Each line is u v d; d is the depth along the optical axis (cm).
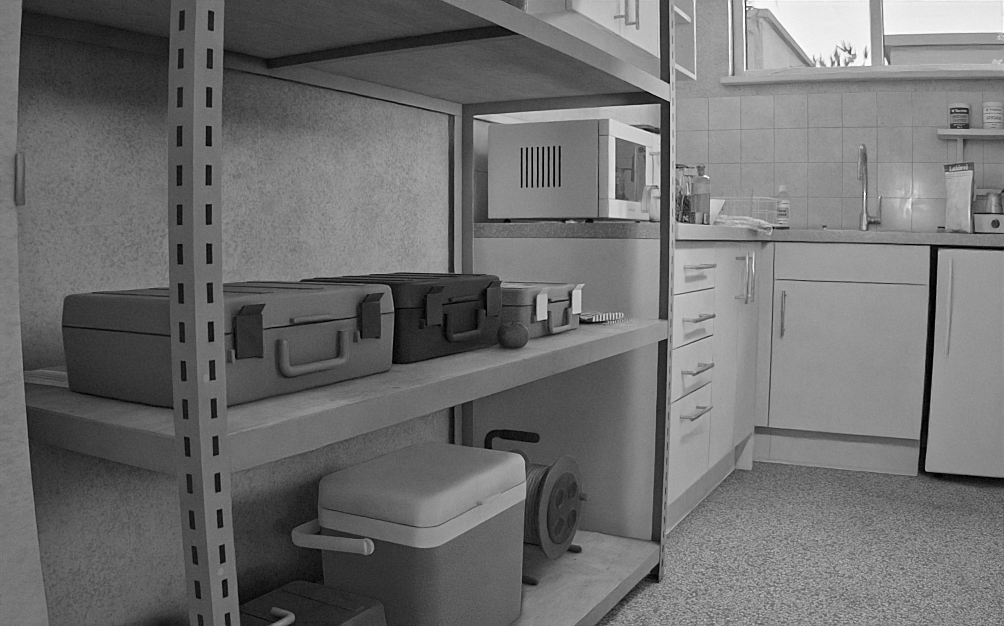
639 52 277.5
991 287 284.1
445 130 235.6
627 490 228.2
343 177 199.1
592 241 227.2
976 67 336.8
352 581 152.8
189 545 86.6
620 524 229.9
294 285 127.8
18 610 81.1
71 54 133.6
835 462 325.2
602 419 230.0
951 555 226.7
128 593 149.4
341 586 154.3
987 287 284.8
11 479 80.7
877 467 317.4
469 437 245.8
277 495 184.5
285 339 107.9
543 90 213.9
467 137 238.0
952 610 190.6
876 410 310.2
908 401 304.2
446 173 237.2
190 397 84.3
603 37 257.1
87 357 106.7
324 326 116.1
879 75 345.4
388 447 219.9
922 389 301.4
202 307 83.8
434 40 152.4
